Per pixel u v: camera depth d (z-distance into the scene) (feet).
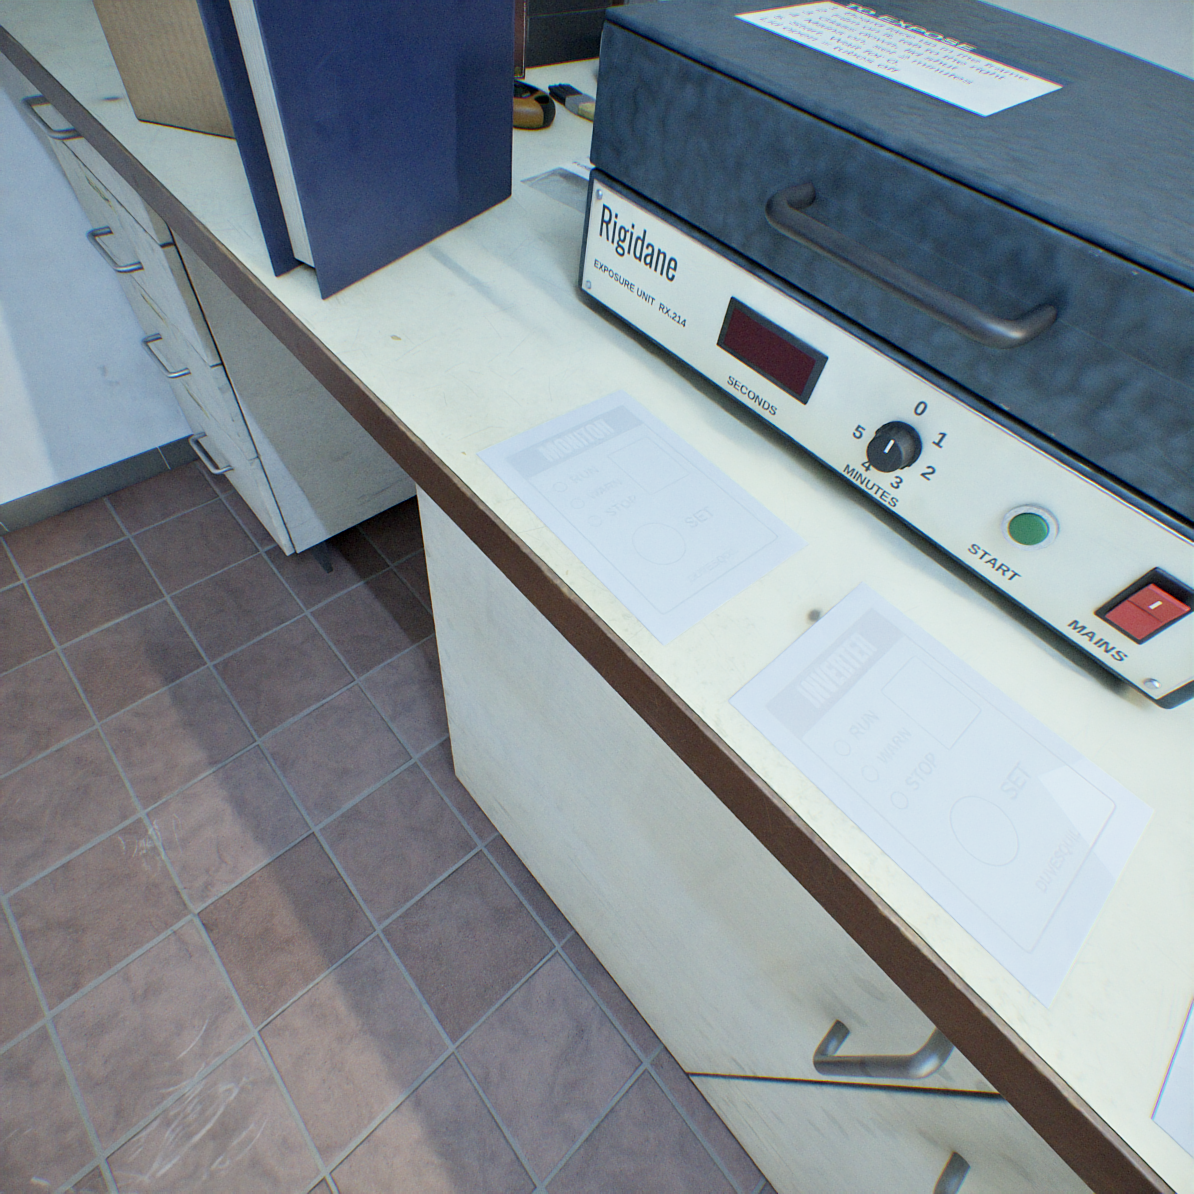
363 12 1.151
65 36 2.091
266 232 1.344
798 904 1.279
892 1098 1.392
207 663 4.099
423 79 1.330
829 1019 1.436
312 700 4.026
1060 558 0.959
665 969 2.256
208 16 1.070
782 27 1.112
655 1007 2.660
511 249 1.604
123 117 1.795
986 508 1.006
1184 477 0.805
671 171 1.135
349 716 3.991
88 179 2.998
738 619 1.015
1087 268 0.776
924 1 1.359
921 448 1.034
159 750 3.746
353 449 3.981
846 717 0.932
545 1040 3.141
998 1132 1.137
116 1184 2.706
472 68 1.428
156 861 3.416
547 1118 2.972
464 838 3.652
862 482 1.152
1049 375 0.859
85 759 3.676
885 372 1.020
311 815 3.630
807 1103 1.825
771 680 0.956
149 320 3.706
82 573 4.375
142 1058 2.947
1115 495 0.869
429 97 1.365
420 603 4.527
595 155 1.242
